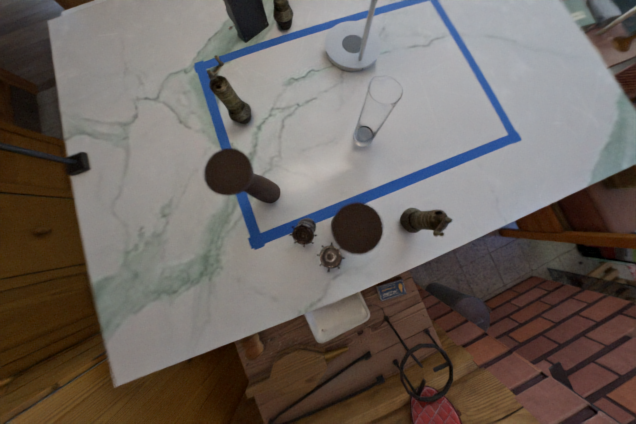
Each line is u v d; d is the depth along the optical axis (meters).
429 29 0.428
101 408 0.318
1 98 0.997
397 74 0.409
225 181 0.197
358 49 0.398
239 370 0.688
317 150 0.381
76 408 0.291
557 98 0.407
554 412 0.307
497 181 0.377
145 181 0.368
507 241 1.065
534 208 0.370
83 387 0.308
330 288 0.345
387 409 0.432
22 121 1.053
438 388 0.433
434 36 0.425
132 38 0.416
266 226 0.359
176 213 0.360
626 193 0.661
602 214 0.655
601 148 0.391
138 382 0.386
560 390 0.330
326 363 0.474
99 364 0.340
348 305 0.529
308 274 0.348
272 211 0.363
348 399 0.492
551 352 0.638
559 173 0.381
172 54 0.411
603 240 0.640
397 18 0.431
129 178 0.369
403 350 0.514
